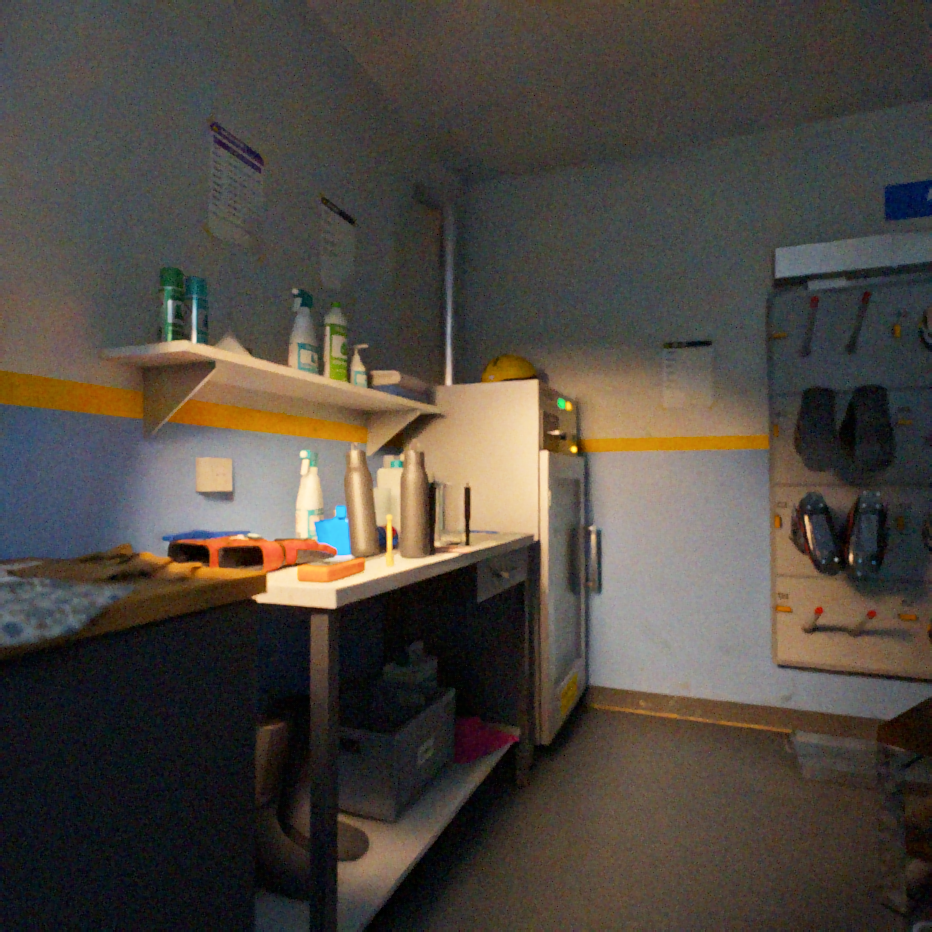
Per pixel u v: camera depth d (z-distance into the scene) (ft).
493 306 10.765
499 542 6.346
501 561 6.512
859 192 8.817
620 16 6.998
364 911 4.207
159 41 4.979
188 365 4.636
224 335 5.063
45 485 4.104
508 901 5.356
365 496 5.015
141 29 4.824
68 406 4.254
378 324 8.143
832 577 8.612
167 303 4.426
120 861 2.550
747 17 7.014
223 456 5.578
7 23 3.912
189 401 5.226
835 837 6.319
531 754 7.867
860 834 6.372
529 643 7.805
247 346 5.483
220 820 3.058
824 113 8.842
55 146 4.188
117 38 4.630
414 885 5.569
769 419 8.973
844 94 8.409
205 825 2.970
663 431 9.702
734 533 9.303
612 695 9.892
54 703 2.304
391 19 7.043
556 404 8.734
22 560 3.820
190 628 2.897
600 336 10.088
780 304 8.935
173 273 4.452
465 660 8.109
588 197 10.210
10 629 2.105
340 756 5.488
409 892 5.474
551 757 8.155
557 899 5.382
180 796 2.835
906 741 5.165
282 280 6.357
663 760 8.066
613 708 9.882
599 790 7.283
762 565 9.157
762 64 7.804
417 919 5.136
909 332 8.363
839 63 7.785
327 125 7.119
